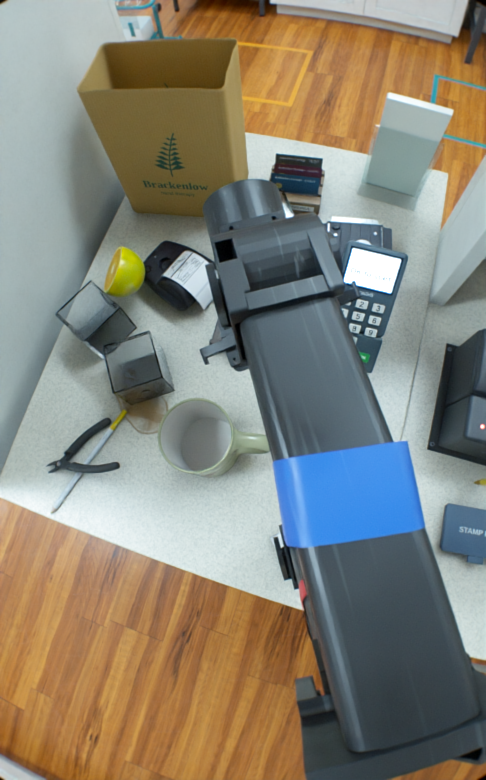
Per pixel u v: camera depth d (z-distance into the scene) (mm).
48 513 596
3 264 547
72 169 623
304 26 1917
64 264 683
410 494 149
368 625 134
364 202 702
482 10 1425
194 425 613
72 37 509
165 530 577
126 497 594
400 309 641
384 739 118
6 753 1109
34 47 454
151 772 1081
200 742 1102
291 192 688
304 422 167
